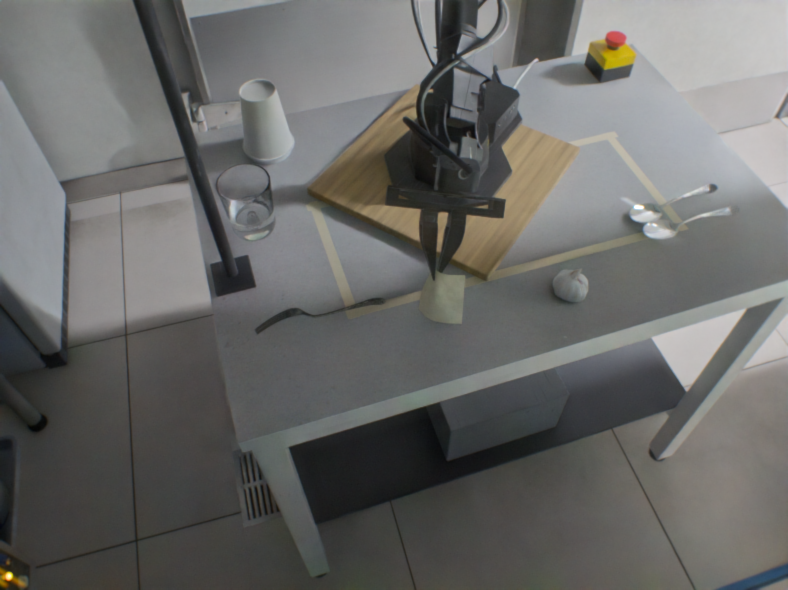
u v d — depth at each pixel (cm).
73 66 184.6
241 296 98.0
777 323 114.5
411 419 145.1
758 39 206.1
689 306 96.1
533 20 216.4
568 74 130.7
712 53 205.4
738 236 104.2
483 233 102.9
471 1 81.5
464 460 139.2
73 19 174.6
